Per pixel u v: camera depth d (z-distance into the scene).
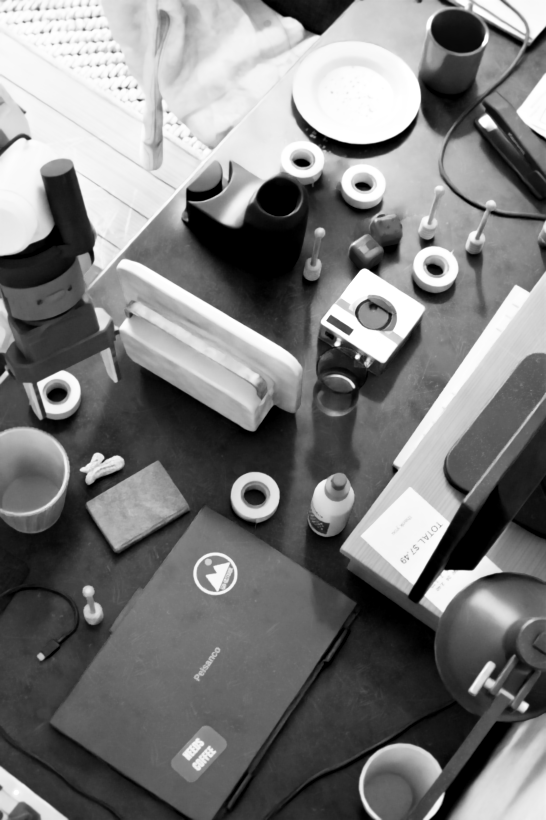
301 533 1.577
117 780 1.454
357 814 1.459
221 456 1.606
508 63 1.857
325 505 1.498
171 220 1.722
